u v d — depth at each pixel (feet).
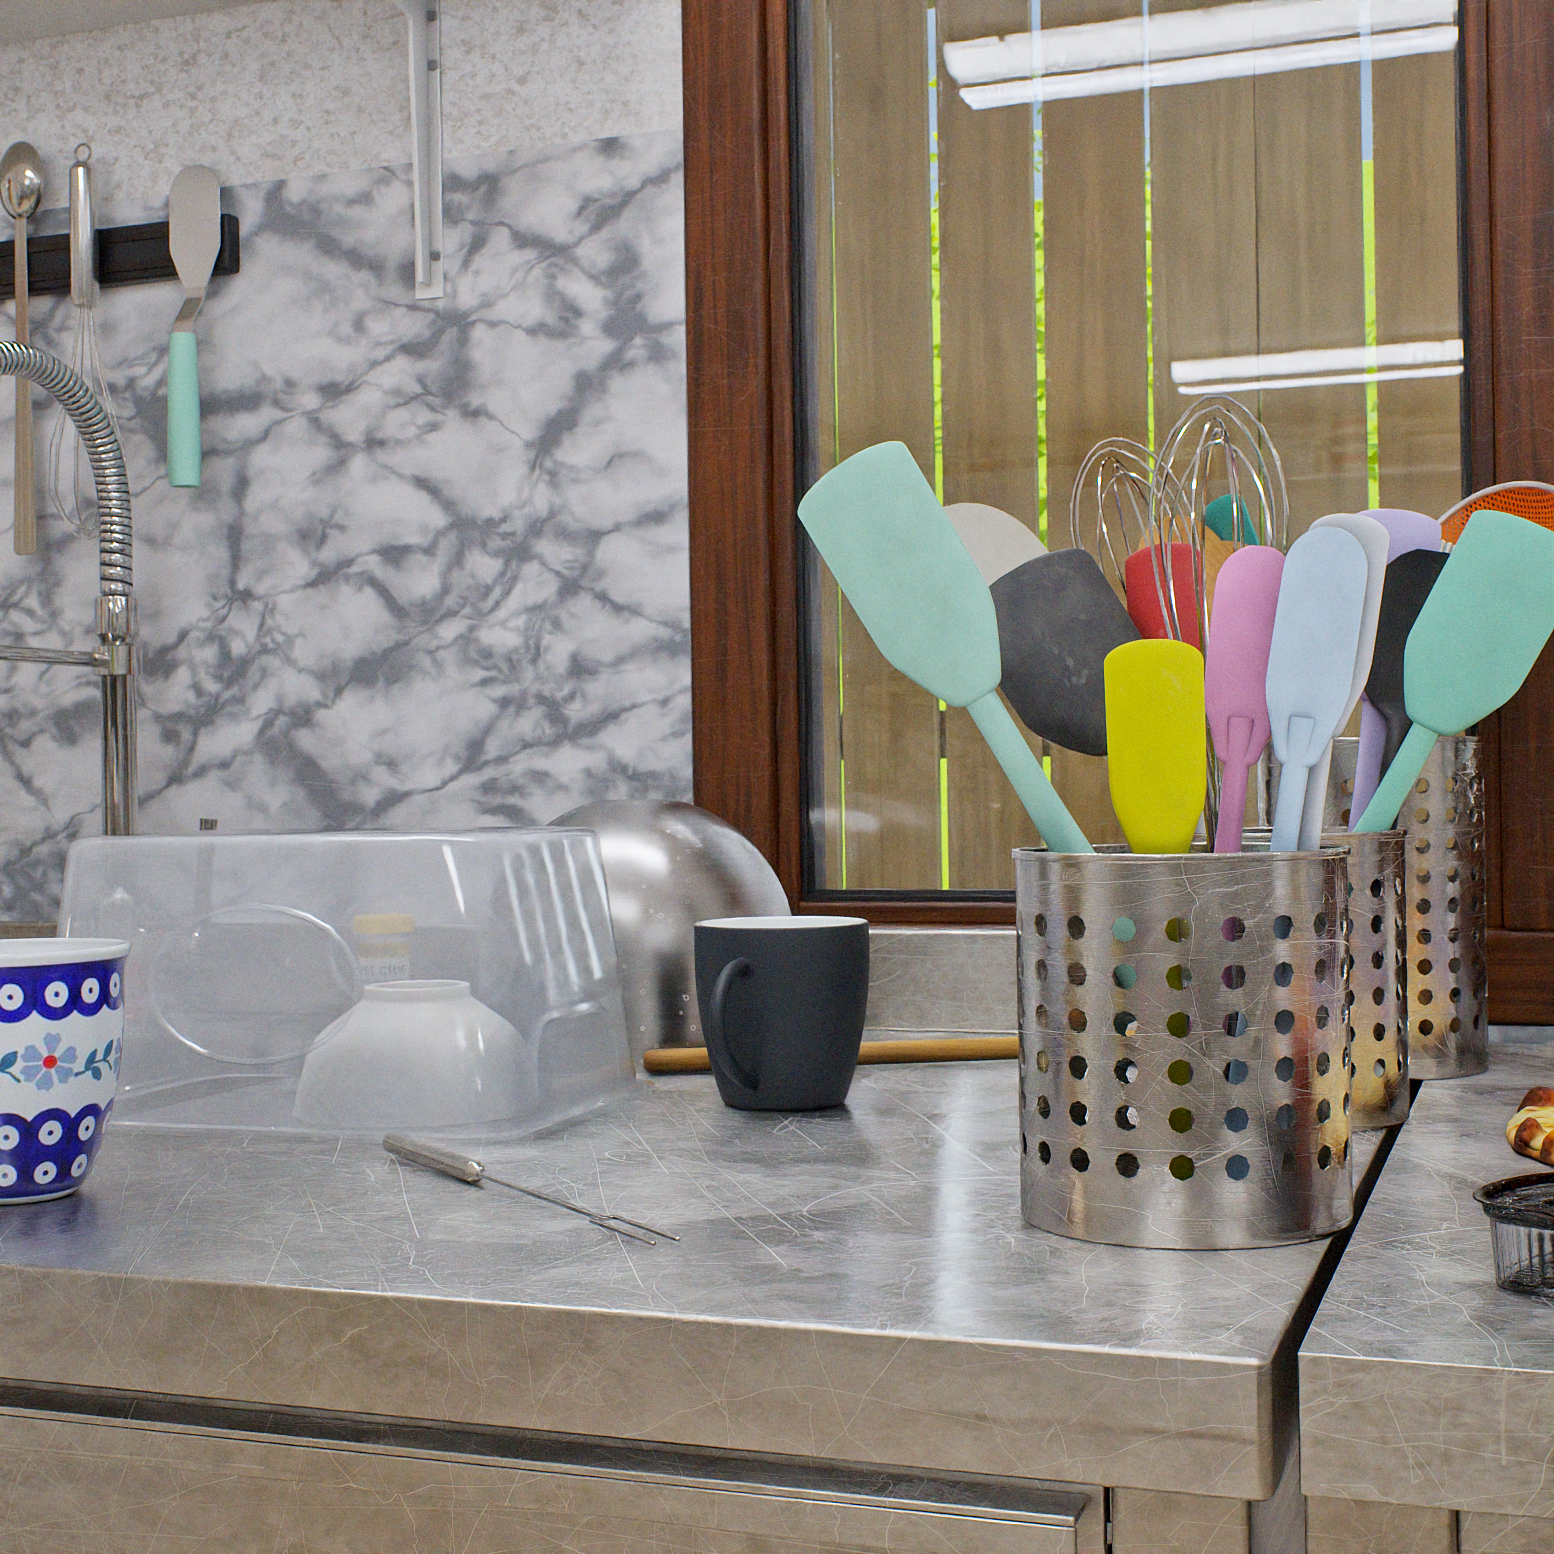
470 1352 2.223
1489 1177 2.800
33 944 2.977
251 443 5.179
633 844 4.030
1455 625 3.212
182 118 5.251
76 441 5.353
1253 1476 1.951
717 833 4.129
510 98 4.946
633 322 4.835
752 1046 3.425
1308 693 2.450
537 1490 2.176
